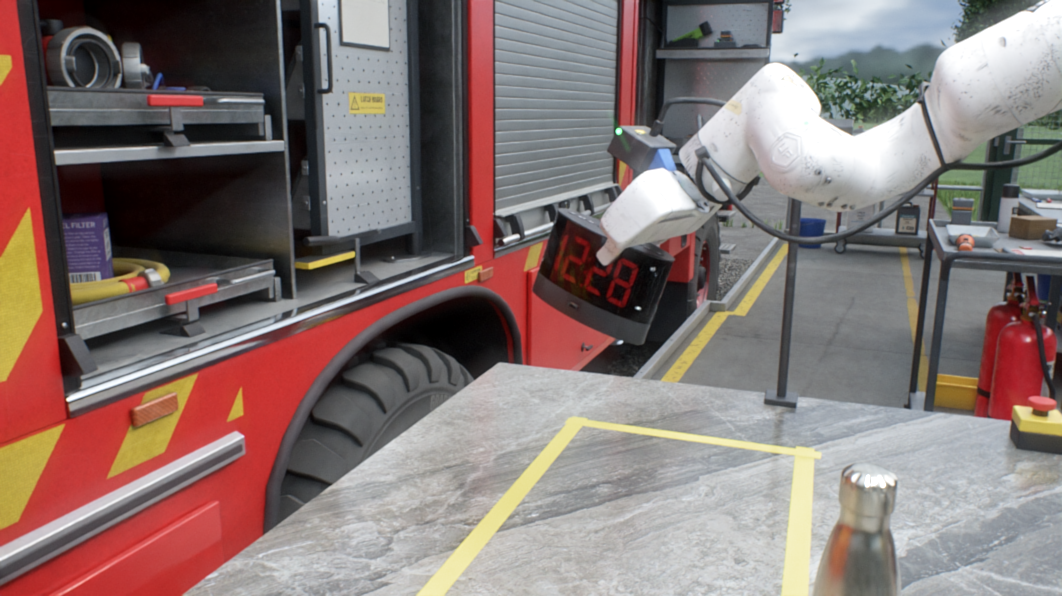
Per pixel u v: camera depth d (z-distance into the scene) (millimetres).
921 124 787
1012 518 1152
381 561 1026
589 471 1288
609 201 3593
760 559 1040
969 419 1524
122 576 1308
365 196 2104
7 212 1098
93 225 1571
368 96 2075
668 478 1266
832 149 756
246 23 1726
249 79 1751
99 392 1254
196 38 1780
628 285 932
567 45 3016
